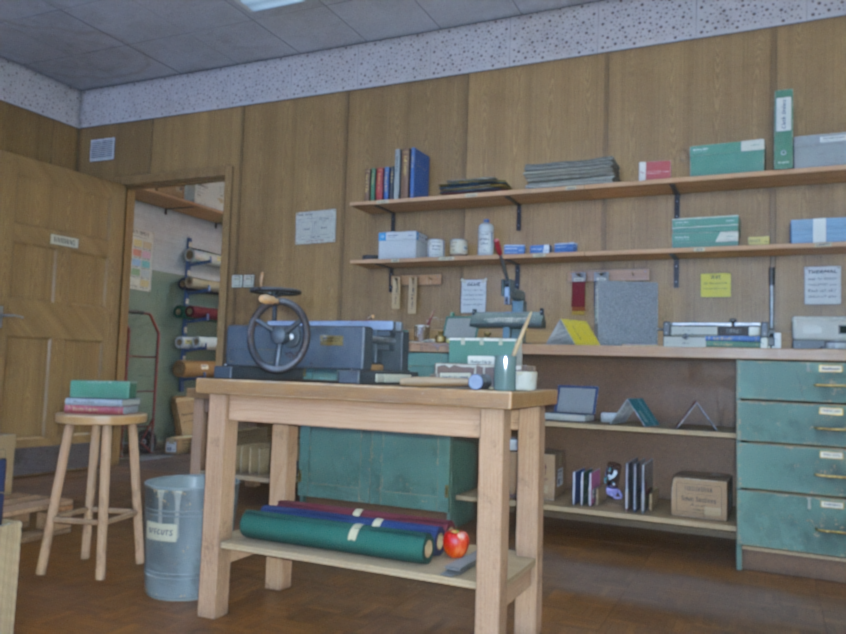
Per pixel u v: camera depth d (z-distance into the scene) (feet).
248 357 7.670
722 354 10.217
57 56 16.992
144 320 21.036
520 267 13.919
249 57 16.629
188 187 21.400
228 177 16.904
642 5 13.313
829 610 8.471
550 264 13.685
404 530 6.970
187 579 7.996
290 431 8.604
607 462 12.831
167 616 7.513
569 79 13.809
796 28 12.284
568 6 13.946
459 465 12.197
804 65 12.190
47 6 14.617
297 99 16.336
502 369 6.357
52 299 16.496
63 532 10.901
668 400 12.496
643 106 13.207
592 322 13.283
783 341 11.624
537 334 13.258
